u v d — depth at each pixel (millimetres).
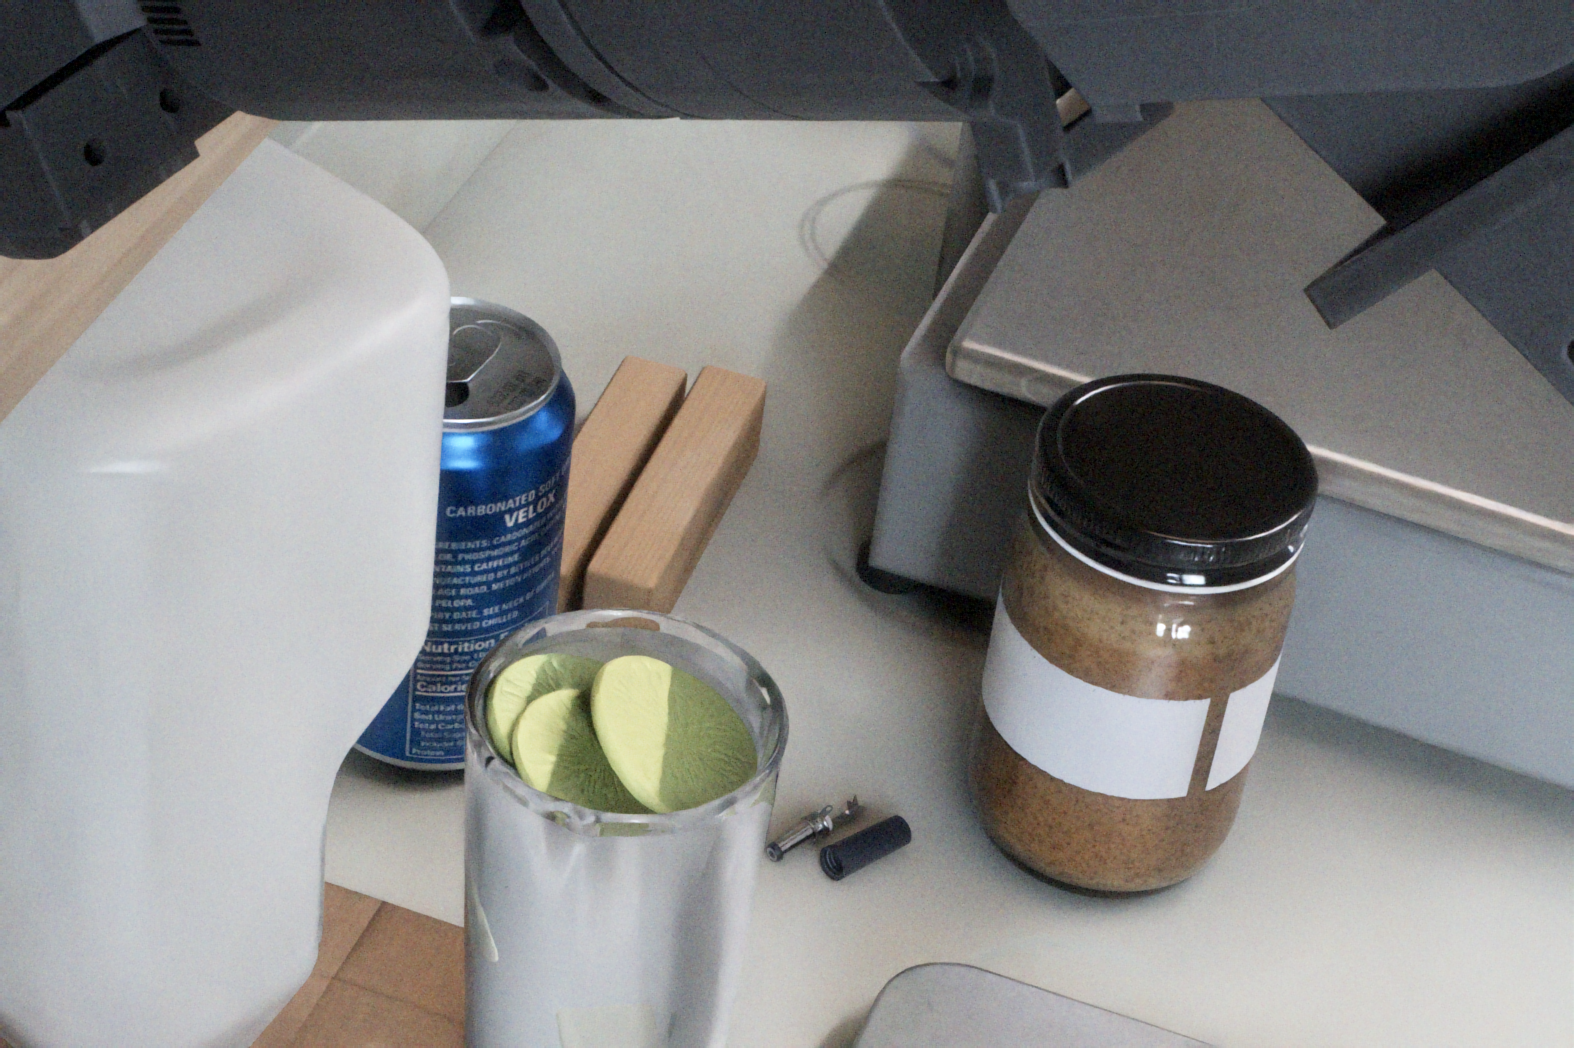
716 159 1203
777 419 1102
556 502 918
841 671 1021
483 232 1154
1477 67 276
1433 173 291
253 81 373
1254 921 971
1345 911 979
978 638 1040
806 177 1202
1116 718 914
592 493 1024
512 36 341
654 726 771
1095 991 944
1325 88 283
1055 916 962
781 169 1203
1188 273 1000
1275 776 1015
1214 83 288
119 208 402
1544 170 280
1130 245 1006
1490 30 273
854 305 1151
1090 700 913
